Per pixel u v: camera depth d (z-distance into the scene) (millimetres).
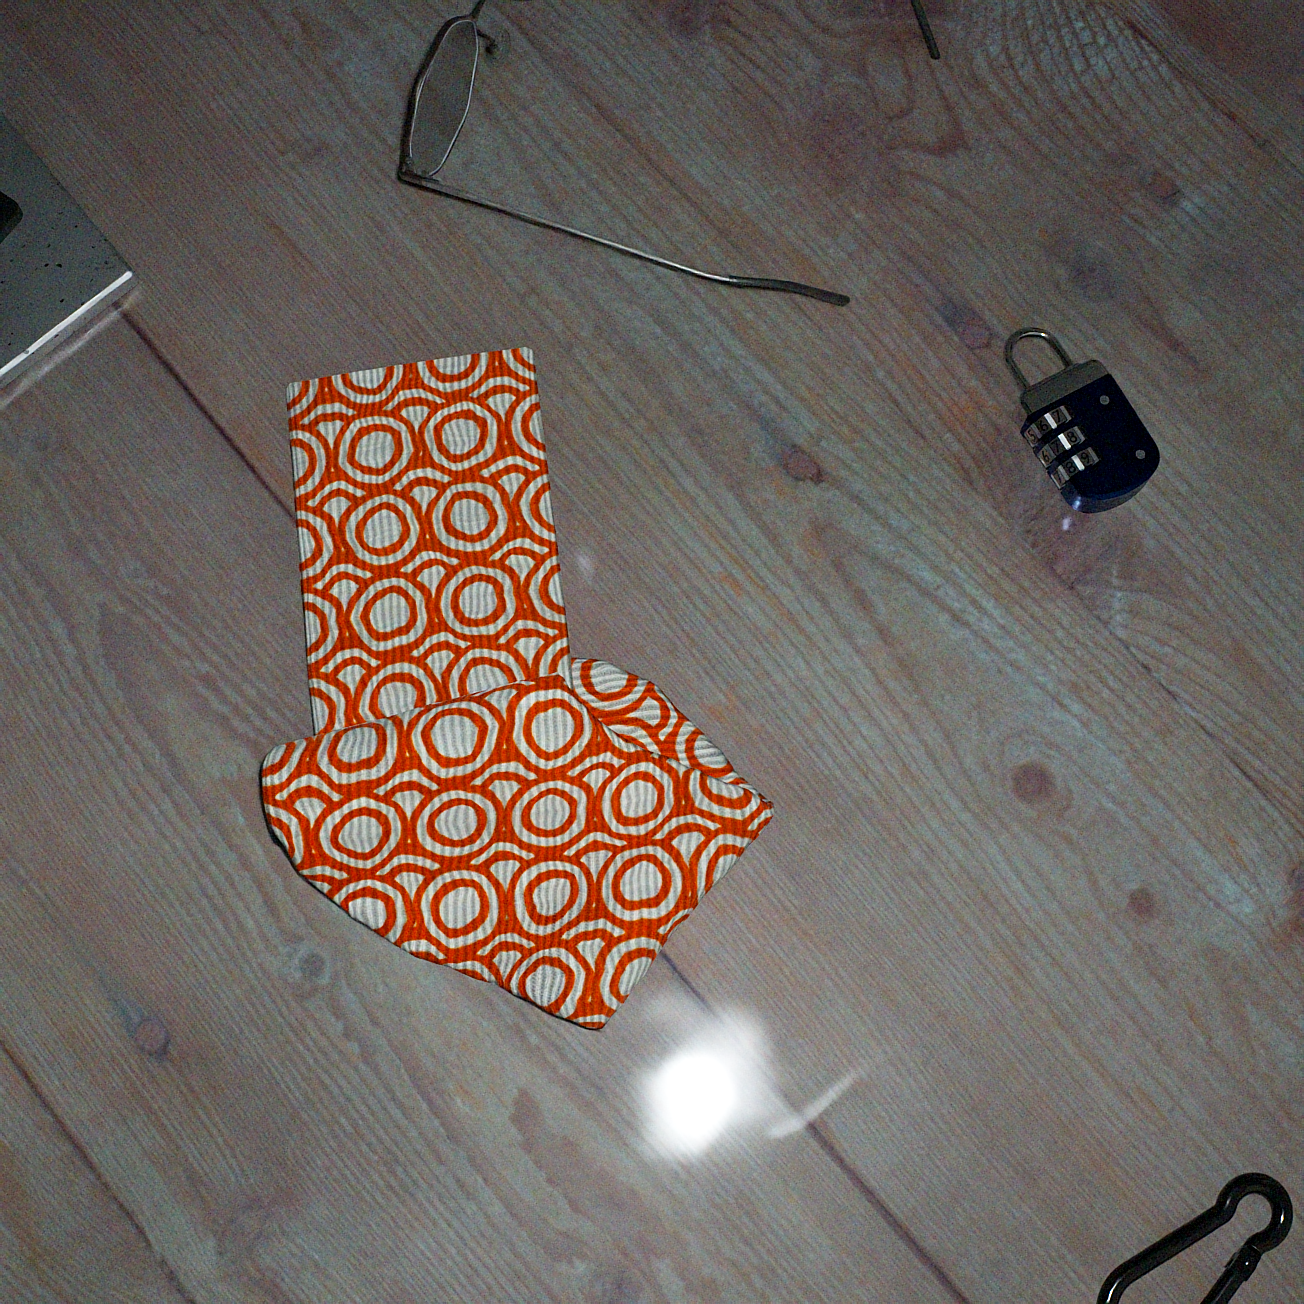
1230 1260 448
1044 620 500
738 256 534
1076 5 557
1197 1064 464
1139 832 482
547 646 495
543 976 462
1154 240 533
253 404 524
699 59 554
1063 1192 456
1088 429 499
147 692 500
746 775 489
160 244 540
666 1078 467
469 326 529
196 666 502
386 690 495
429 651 497
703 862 465
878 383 521
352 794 458
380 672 496
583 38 557
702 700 496
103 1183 462
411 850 470
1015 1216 455
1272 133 543
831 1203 457
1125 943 474
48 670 503
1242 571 502
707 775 479
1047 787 486
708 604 503
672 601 504
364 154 547
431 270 535
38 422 524
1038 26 555
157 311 534
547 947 465
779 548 507
